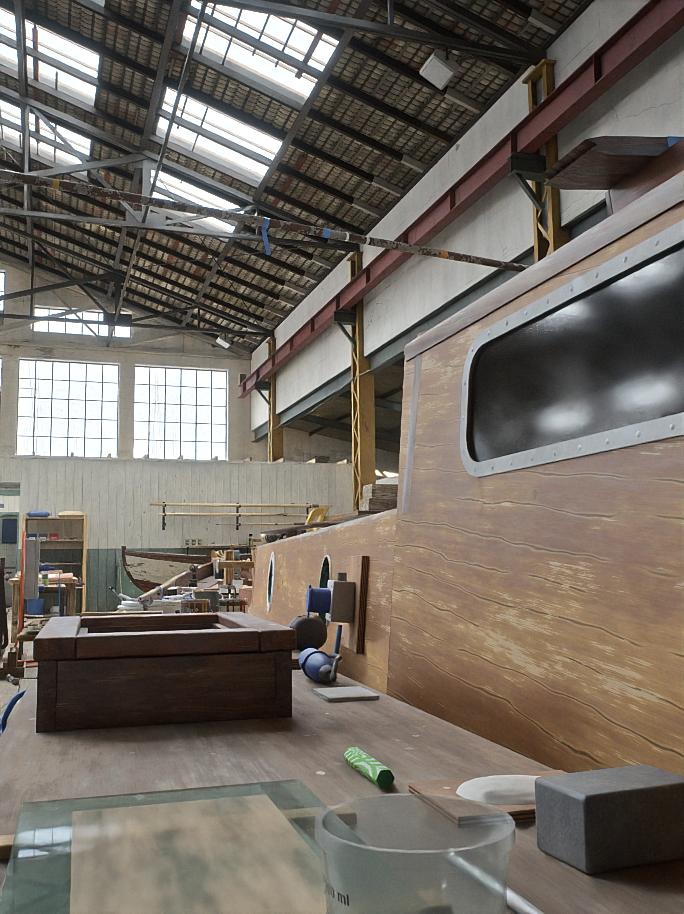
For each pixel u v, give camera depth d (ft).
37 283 76.806
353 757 2.801
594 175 4.575
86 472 48.547
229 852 2.018
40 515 46.744
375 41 37.101
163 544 49.430
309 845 2.061
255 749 3.128
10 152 57.805
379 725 3.556
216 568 29.606
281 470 52.140
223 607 9.810
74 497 48.189
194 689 3.676
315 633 6.521
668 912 1.646
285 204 53.362
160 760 2.972
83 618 4.823
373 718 3.716
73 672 3.555
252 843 2.081
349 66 39.181
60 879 1.858
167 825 2.123
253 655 3.759
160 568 39.835
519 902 1.637
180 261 67.048
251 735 3.383
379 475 85.001
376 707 3.995
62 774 2.790
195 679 3.682
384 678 5.165
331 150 46.209
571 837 1.886
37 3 41.370
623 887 1.773
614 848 1.860
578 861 1.861
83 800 2.479
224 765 2.887
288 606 10.609
